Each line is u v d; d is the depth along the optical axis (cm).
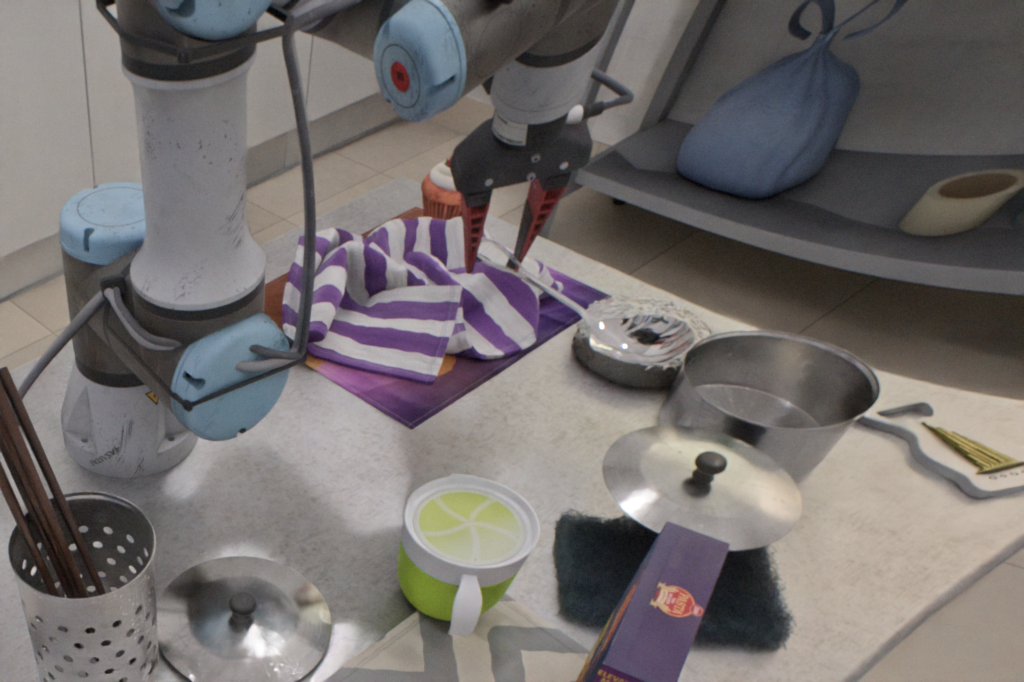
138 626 56.9
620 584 65.5
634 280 92.6
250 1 42.8
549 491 74.3
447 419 80.5
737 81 216.6
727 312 209.2
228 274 55.0
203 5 41.8
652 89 228.5
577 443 77.7
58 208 213.3
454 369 84.7
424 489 64.2
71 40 189.3
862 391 72.0
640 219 236.5
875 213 190.9
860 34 185.1
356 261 87.2
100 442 75.9
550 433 78.6
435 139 270.9
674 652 47.8
